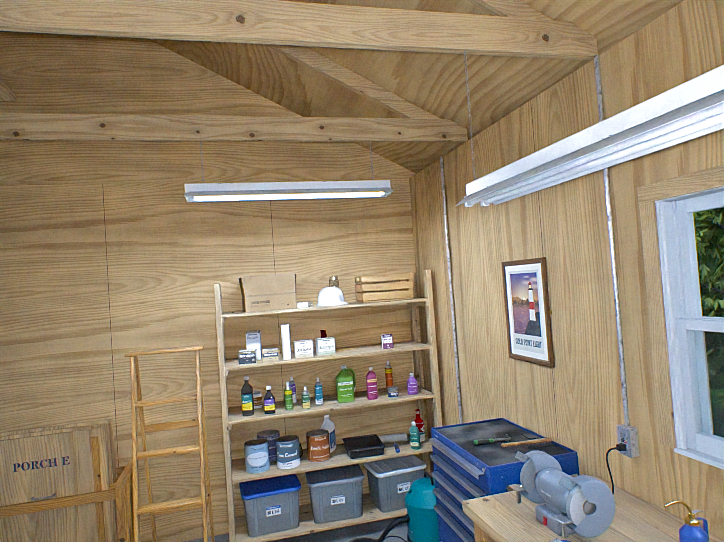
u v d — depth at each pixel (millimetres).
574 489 1697
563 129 2337
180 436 3799
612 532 1761
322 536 3699
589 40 2088
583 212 2240
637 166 1931
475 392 3370
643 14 1897
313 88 3568
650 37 1837
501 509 1991
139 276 3778
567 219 2349
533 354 2665
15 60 3638
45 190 3648
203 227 3907
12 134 2618
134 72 3833
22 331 3573
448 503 2643
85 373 3660
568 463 2350
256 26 1752
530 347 2687
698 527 1577
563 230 2382
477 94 2837
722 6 1570
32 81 3659
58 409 3607
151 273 3799
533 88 2586
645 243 1898
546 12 2072
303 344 3680
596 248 2175
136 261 3777
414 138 3167
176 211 3863
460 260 3469
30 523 3157
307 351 3686
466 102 2961
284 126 2969
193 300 3865
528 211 2649
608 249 2106
